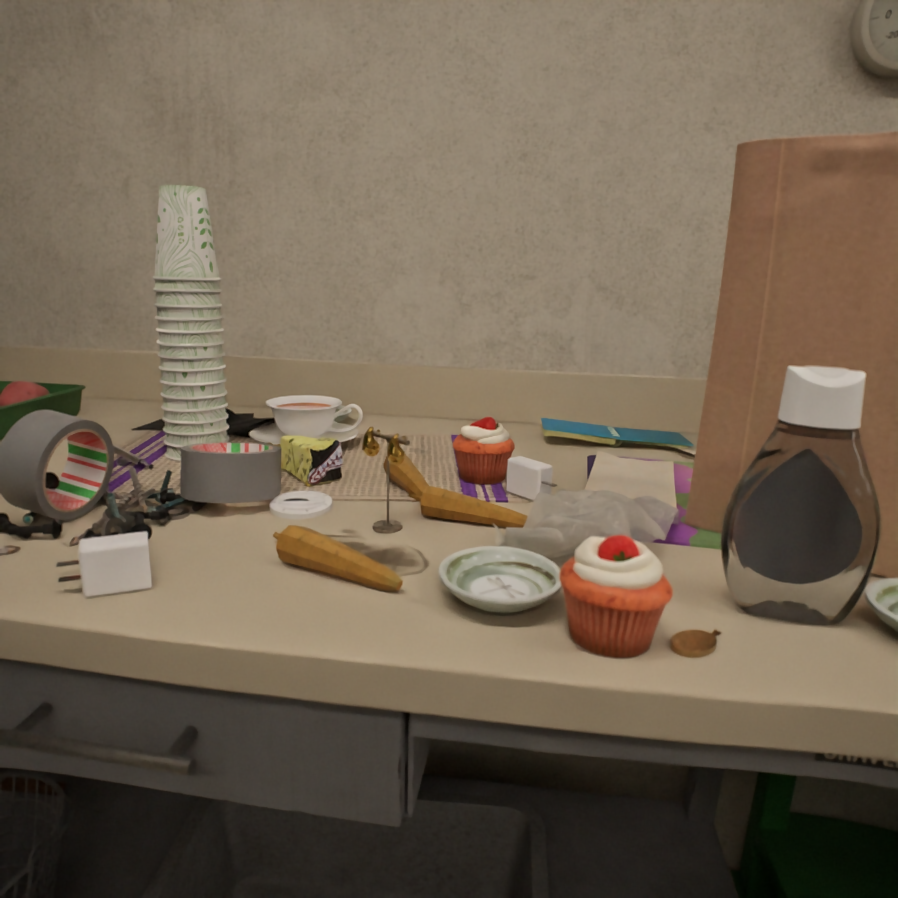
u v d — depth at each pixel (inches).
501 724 18.50
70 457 26.95
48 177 45.93
